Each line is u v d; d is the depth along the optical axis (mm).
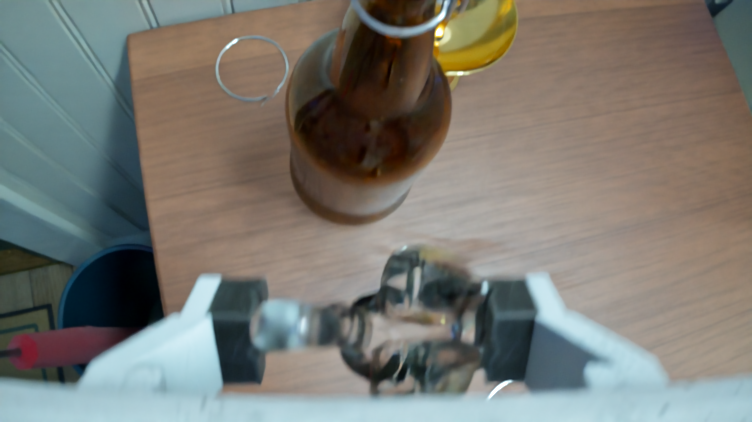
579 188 467
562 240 454
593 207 465
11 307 1163
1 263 1071
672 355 445
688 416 69
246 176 432
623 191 473
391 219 439
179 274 408
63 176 718
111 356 92
